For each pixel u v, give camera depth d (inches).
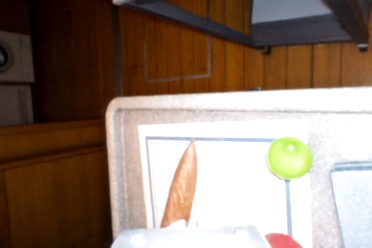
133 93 78.10
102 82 89.02
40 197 58.75
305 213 12.56
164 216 17.87
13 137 58.58
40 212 58.91
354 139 10.90
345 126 11.08
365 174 10.03
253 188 14.33
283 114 12.82
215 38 56.85
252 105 12.65
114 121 21.43
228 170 15.32
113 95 85.30
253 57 51.38
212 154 15.99
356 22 24.88
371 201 9.94
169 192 17.14
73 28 99.10
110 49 83.95
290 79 47.01
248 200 14.61
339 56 41.49
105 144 73.00
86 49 94.10
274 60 48.62
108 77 86.26
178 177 16.49
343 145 11.20
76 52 99.33
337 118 11.25
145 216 21.17
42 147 63.59
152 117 19.39
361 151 10.78
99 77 90.00
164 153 18.89
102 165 71.22
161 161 19.19
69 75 105.07
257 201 14.24
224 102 13.69
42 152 63.65
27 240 57.08
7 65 113.79
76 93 102.50
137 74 75.98
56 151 64.44
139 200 21.52
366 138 10.62
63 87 109.84
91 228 69.38
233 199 15.28
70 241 64.89
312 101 10.79
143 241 4.13
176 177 16.60
